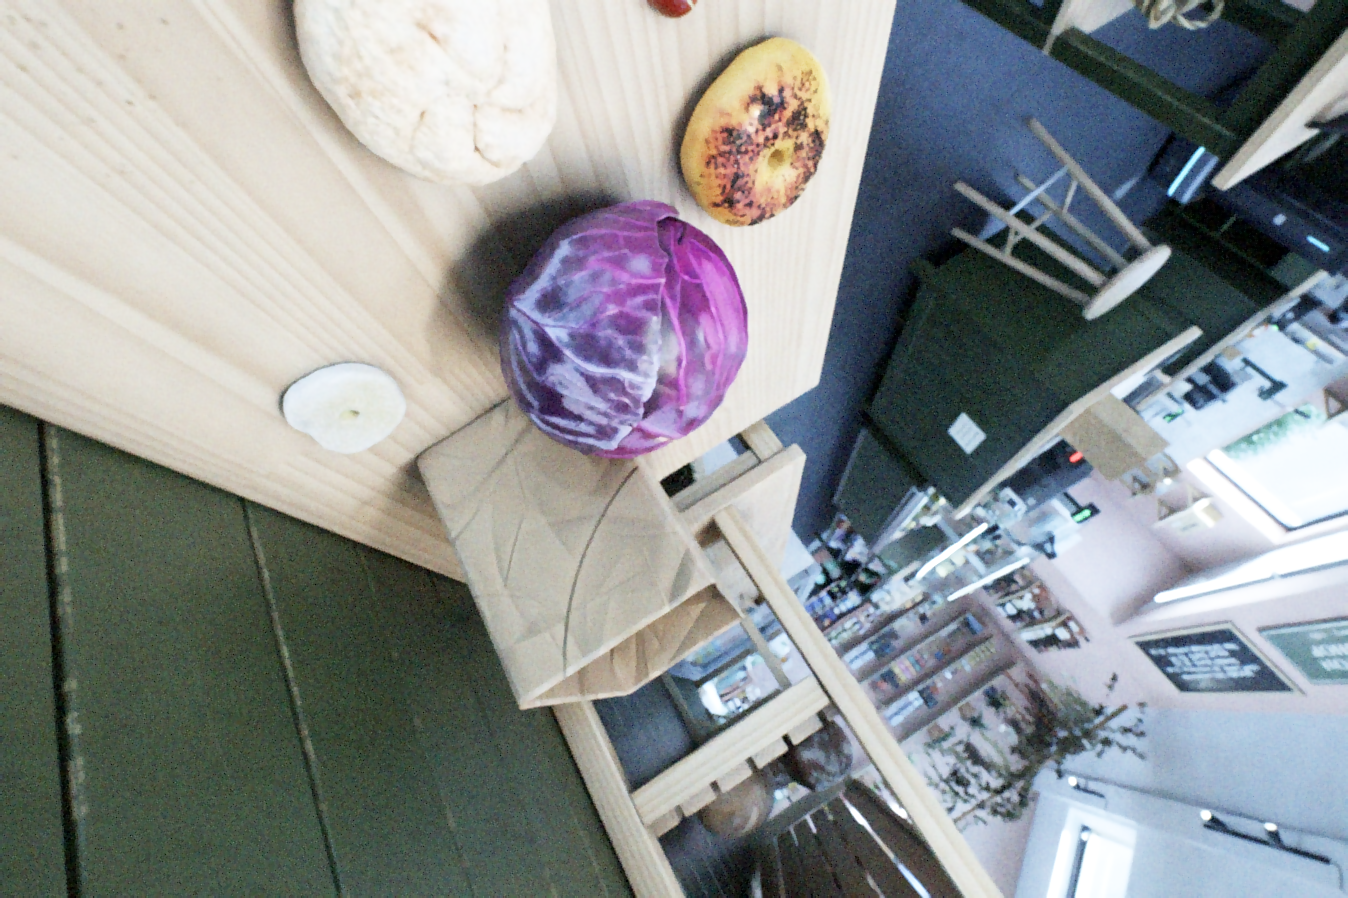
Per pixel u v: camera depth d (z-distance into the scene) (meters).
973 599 7.656
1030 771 5.345
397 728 0.412
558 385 0.298
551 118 0.259
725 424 0.721
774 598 0.743
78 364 0.270
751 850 1.470
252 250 0.270
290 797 0.296
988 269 2.278
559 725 0.719
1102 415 1.965
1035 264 2.257
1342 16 0.845
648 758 0.989
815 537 6.597
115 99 0.206
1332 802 3.524
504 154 0.250
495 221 0.325
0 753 0.197
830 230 0.504
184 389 0.307
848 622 7.427
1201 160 2.637
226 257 0.266
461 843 0.407
